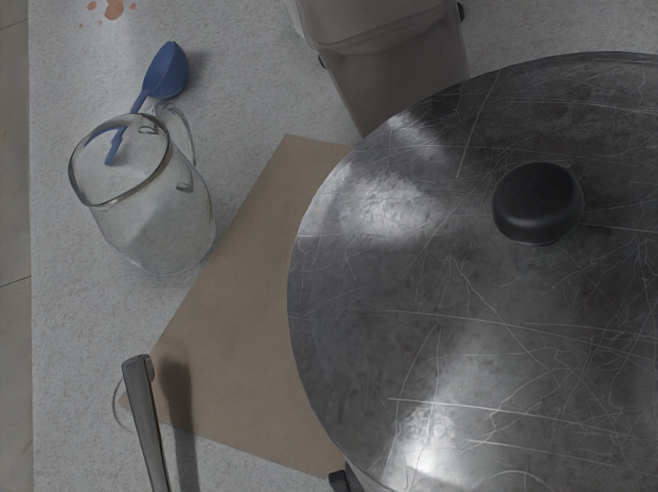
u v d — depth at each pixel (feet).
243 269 2.981
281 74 3.380
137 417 2.649
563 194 1.718
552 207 1.709
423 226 1.895
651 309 1.684
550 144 1.912
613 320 1.688
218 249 3.048
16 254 7.492
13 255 7.495
